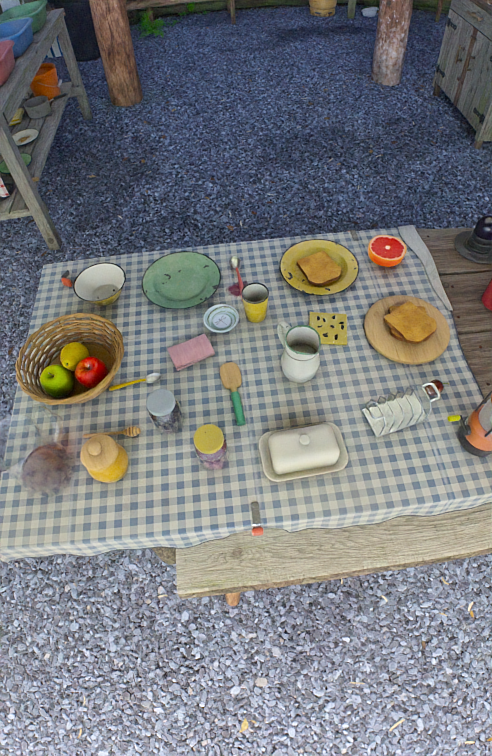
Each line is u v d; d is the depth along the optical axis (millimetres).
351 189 2639
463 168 2781
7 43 1963
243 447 975
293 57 3742
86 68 3854
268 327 1149
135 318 1183
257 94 3348
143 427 1011
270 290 1217
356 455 956
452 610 1435
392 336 1097
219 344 1127
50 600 1508
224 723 1294
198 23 4338
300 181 2697
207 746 1261
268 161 2828
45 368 1021
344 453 944
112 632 1449
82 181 2812
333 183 2675
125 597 1503
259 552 1153
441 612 1439
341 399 1030
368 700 1310
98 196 2721
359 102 3238
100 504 920
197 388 1061
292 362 995
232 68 3640
